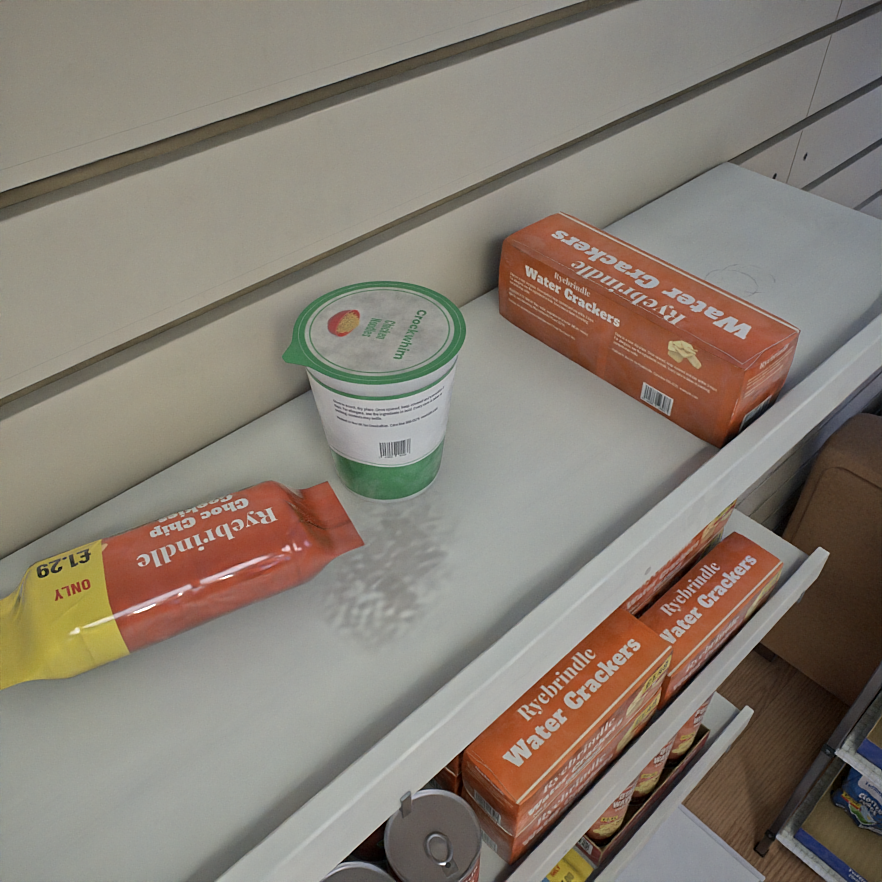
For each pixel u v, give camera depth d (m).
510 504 0.497
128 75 0.384
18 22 0.343
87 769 0.380
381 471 0.471
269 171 0.465
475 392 0.571
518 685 0.420
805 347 0.608
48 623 0.386
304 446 0.533
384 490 0.485
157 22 0.381
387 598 0.448
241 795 0.371
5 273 0.392
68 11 0.354
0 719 0.397
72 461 0.472
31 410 0.438
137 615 0.398
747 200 0.769
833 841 1.636
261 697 0.406
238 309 0.501
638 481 0.510
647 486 0.507
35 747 0.387
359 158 0.505
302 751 0.386
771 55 0.811
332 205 0.509
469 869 0.621
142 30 0.379
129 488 0.512
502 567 0.463
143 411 0.489
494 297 0.654
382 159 0.518
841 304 0.647
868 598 1.680
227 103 0.426
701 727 1.199
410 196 0.552
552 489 0.506
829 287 0.665
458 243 0.611
